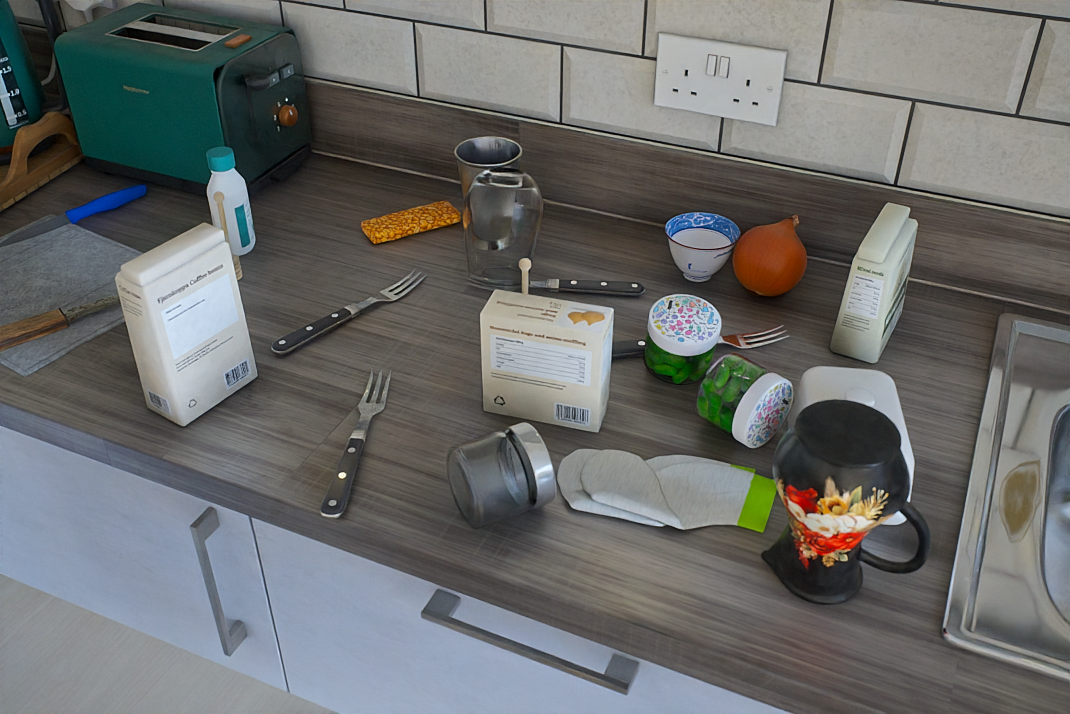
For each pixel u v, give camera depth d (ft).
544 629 2.970
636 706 2.983
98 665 2.712
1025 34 3.412
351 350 3.643
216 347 3.310
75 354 3.629
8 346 3.633
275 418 3.347
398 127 4.639
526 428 2.933
